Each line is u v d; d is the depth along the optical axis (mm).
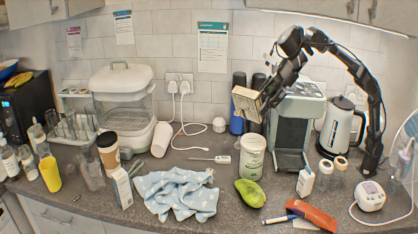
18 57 1256
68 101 1329
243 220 765
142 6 1061
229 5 1019
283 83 705
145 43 1135
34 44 1207
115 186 760
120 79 920
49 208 889
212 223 758
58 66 1250
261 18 1024
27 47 1220
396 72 1018
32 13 791
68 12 800
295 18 1002
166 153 1062
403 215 694
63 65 1233
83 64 1217
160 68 1179
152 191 812
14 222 930
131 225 769
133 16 1085
